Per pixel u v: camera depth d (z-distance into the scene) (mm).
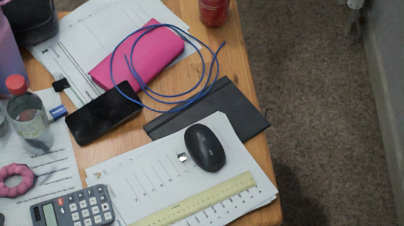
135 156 1430
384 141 2172
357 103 2262
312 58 2352
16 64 1442
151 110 1498
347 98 2271
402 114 2035
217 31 1603
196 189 1389
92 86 1525
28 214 1379
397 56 2064
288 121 2229
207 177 1400
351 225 2051
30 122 1339
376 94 2245
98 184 1389
